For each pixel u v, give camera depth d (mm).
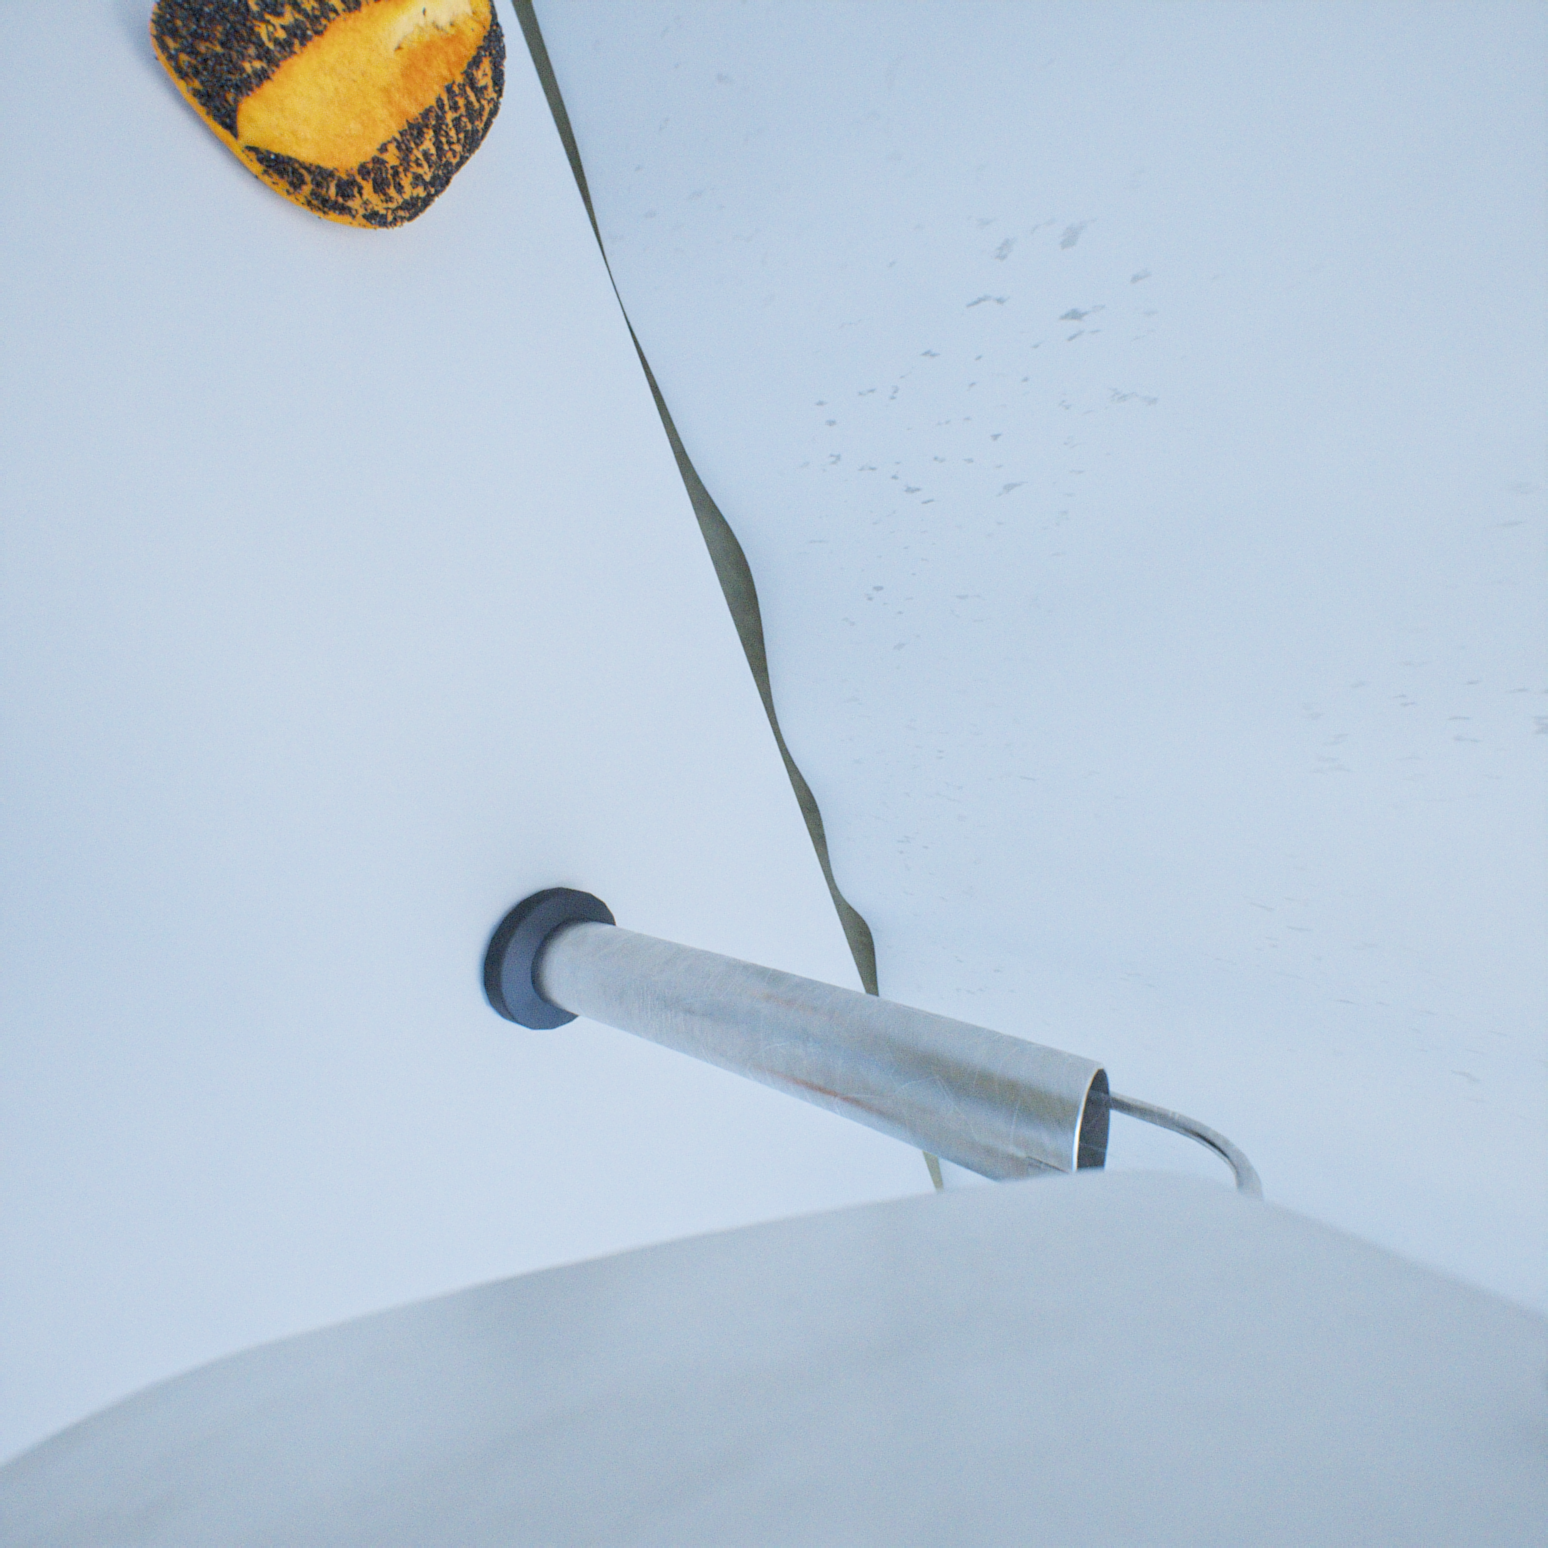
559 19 340
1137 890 446
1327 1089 479
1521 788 328
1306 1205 546
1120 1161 647
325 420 282
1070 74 262
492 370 330
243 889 271
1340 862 382
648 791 417
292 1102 290
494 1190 361
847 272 325
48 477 232
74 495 236
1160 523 339
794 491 413
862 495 397
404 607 305
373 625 296
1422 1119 457
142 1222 263
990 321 312
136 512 245
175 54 240
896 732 464
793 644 481
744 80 312
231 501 262
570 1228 400
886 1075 236
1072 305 296
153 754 250
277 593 272
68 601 235
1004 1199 59
